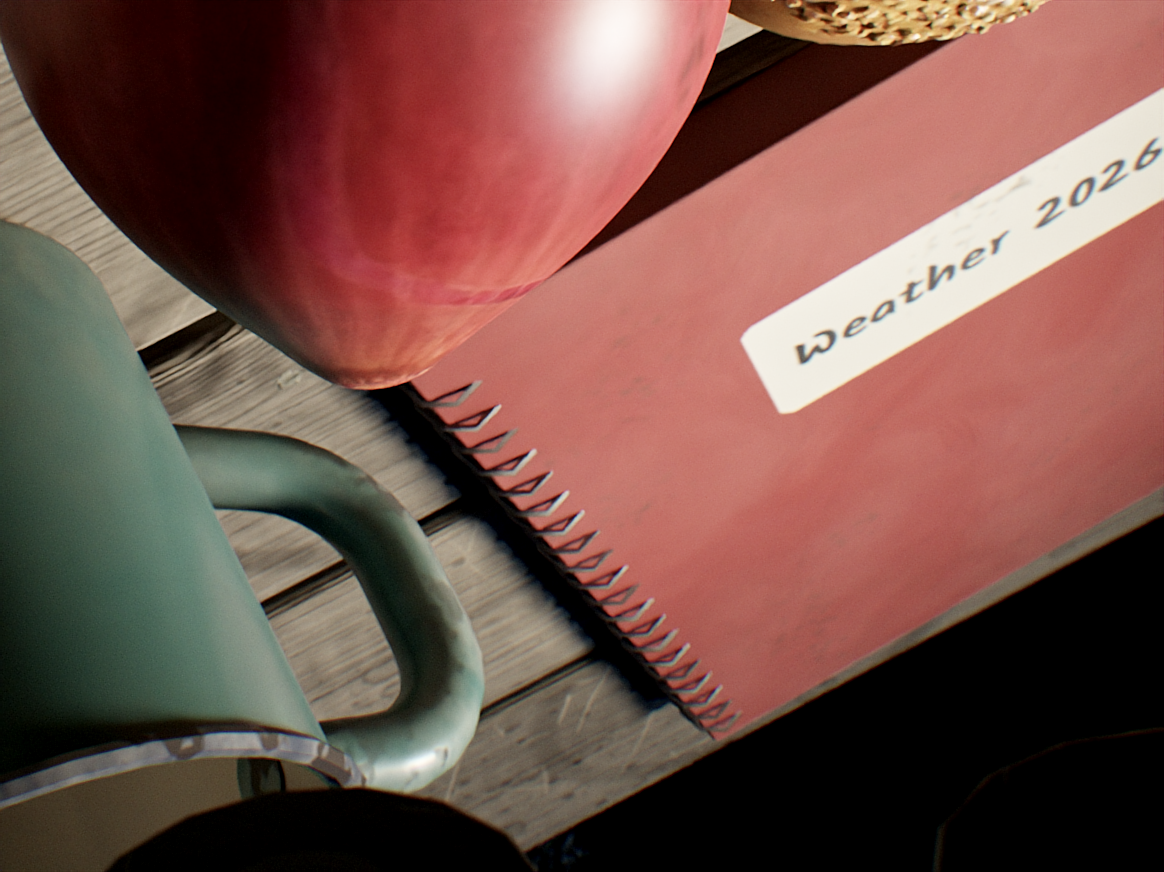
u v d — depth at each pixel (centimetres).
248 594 29.8
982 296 42.6
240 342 36.5
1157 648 108.9
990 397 46.0
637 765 56.6
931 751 319.6
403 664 33.8
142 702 26.8
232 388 37.2
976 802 7.7
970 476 48.5
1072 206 41.4
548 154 22.0
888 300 41.2
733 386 41.3
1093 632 112.4
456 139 21.6
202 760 32.6
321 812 8.0
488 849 7.7
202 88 21.5
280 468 34.6
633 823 293.2
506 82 21.4
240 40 21.2
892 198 38.6
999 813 7.6
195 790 32.6
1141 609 110.4
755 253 38.1
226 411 37.7
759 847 320.4
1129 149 40.7
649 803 291.9
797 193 37.3
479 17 21.2
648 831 297.5
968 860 7.4
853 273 40.0
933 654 292.2
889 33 31.1
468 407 38.1
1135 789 7.7
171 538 28.9
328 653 45.5
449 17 21.1
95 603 27.4
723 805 301.5
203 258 23.0
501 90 21.5
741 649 50.4
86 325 31.0
